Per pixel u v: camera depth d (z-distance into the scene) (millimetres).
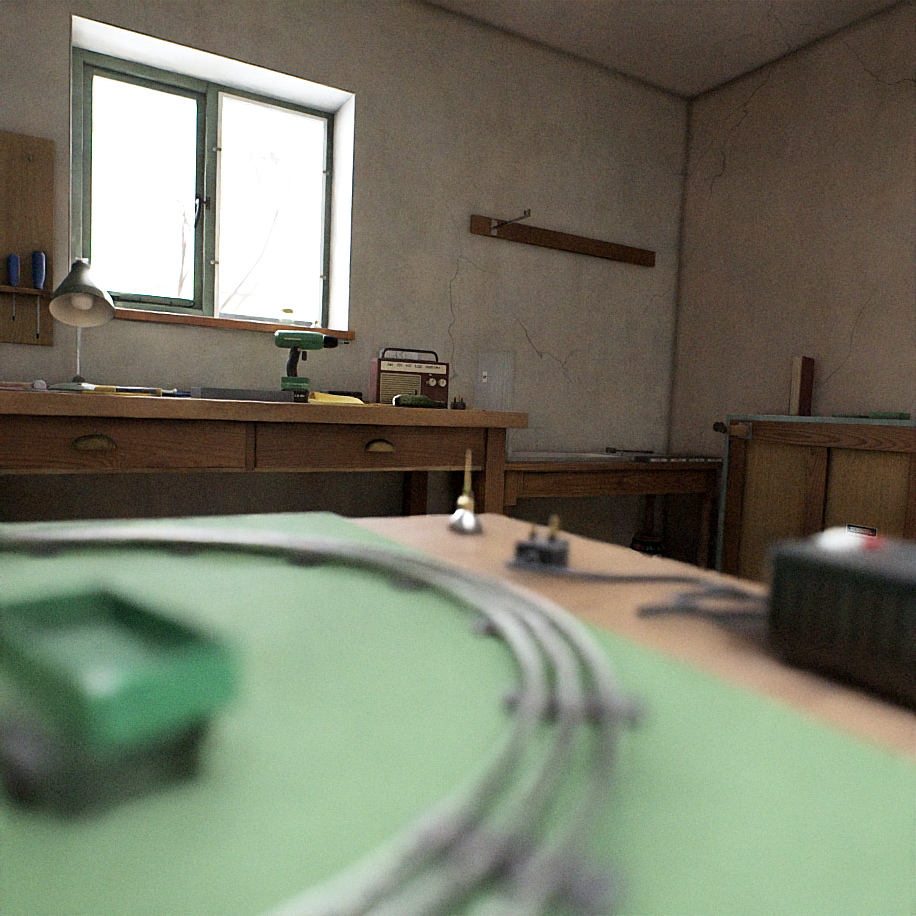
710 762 294
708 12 2650
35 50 2059
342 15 2503
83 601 318
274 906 199
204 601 496
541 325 3042
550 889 197
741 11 2634
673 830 244
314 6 2452
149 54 2317
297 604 498
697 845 236
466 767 281
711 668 439
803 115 2865
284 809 247
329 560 642
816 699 397
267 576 574
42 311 2105
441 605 511
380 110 2602
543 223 3006
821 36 2781
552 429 3116
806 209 2852
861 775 288
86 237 2364
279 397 1899
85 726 218
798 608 438
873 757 304
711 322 3257
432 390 2433
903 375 2528
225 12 2309
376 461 2025
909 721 372
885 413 2441
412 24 2638
